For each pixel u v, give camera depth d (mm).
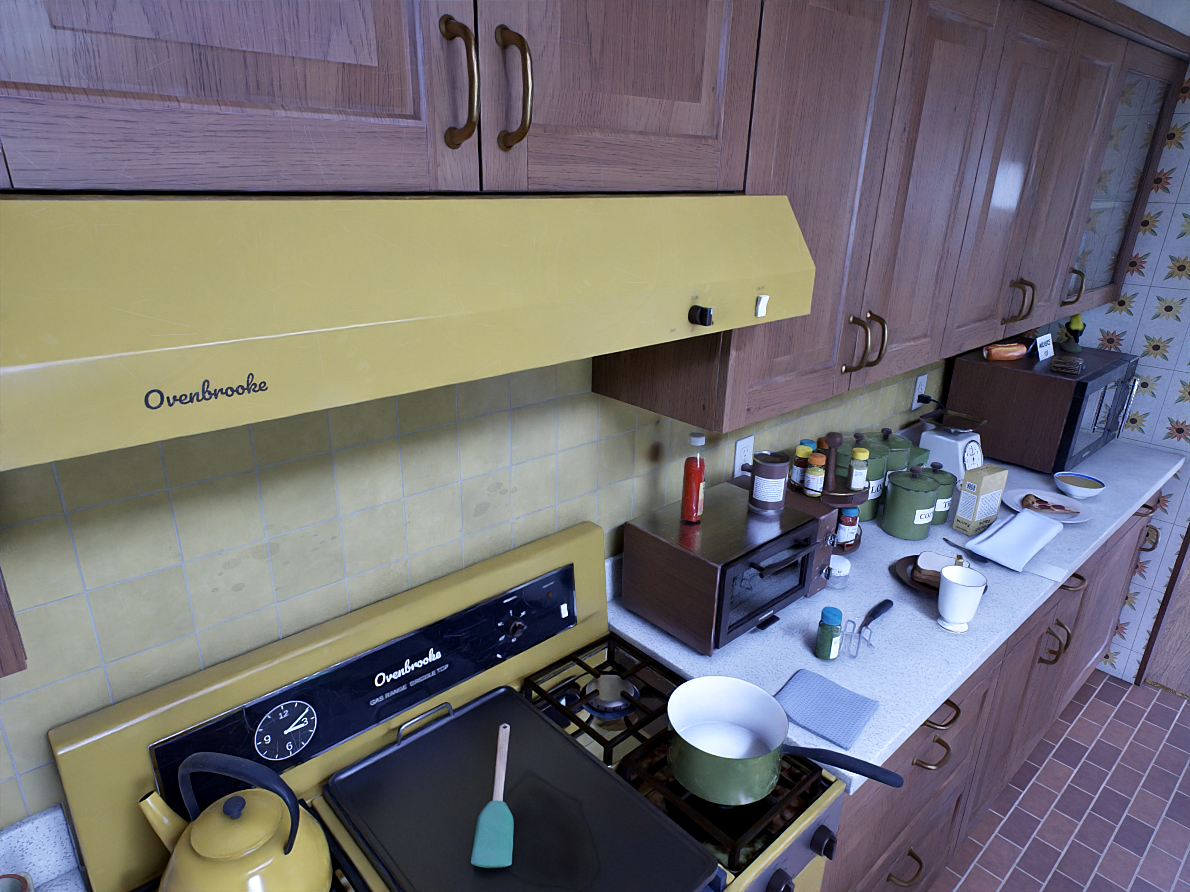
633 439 1551
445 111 733
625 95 882
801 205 1186
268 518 1057
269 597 1093
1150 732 2627
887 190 1351
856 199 1300
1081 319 2591
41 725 936
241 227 557
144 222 518
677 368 1253
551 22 790
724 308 904
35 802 958
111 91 560
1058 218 1991
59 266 480
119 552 939
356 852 1043
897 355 1572
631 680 1416
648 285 806
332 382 589
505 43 748
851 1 1132
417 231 649
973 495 1938
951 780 1763
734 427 1233
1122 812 2296
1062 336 2776
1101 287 2452
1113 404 2522
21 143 529
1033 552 1812
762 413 1280
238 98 617
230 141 615
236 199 577
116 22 547
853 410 2192
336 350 583
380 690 1192
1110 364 2455
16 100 521
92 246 495
